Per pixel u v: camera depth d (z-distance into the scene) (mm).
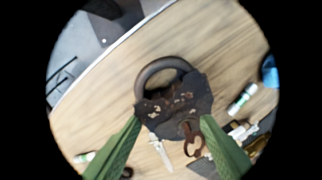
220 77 122
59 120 119
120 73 103
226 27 95
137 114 102
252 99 150
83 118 122
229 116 159
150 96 118
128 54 95
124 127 87
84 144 145
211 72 117
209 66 113
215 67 114
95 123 128
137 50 95
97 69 97
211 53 106
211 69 115
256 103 157
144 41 92
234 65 117
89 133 135
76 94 106
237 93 138
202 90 99
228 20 91
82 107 115
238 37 101
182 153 191
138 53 96
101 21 749
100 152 59
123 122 134
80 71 920
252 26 96
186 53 103
